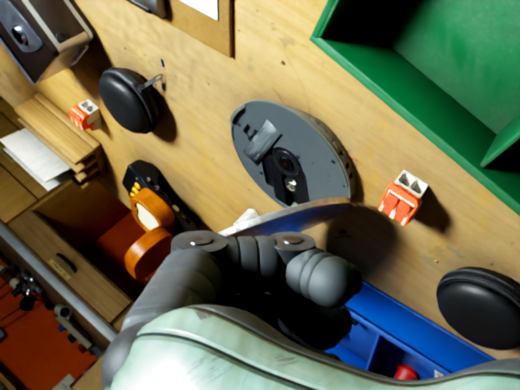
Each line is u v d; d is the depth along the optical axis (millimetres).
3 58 712
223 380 92
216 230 614
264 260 165
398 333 441
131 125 497
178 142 534
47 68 492
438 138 269
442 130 273
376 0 283
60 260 1692
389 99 272
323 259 164
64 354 1987
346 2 265
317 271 161
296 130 385
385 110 335
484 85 276
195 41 411
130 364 100
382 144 355
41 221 1762
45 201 1833
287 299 176
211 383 91
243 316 109
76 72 585
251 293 177
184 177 577
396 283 451
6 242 1669
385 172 371
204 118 474
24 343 1968
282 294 170
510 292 340
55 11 473
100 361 1556
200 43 409
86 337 1774
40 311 2068
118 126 603
